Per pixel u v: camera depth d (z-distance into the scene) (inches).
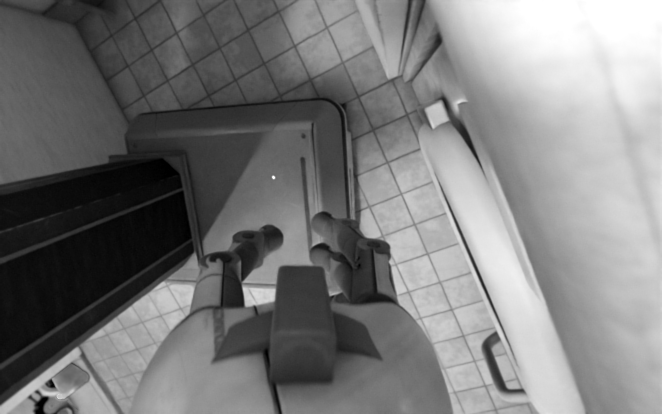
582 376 2.34
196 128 29.36
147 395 3.38
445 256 38.35
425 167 36.26
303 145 27.65
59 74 35.37
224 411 2.72
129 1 37.94
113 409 56.74
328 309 3.15
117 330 51.65
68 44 37.97
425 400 3.40
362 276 5.55
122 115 41.45
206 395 2.98
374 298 4.86
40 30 35.25
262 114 29.13
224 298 5.25
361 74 35.11
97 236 21.17
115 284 22.46
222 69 37.87
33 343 17.12
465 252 26.67
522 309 11.58
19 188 18.72
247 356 3.26
